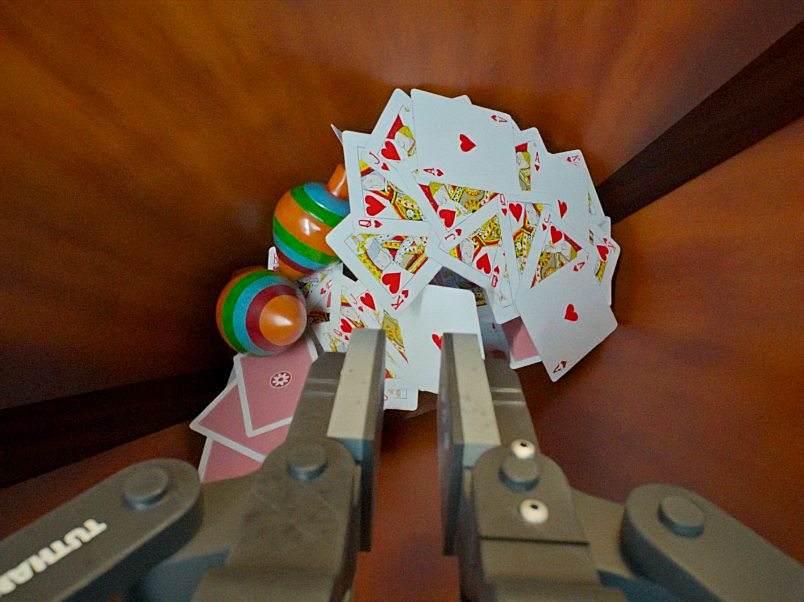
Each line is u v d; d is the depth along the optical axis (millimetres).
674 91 242
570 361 288
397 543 203
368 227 239
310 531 63
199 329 347
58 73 168
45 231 212
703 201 255
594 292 309
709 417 180
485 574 59
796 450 143
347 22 209
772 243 214
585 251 312
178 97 204
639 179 295
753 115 204
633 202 311
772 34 186
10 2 142
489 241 275
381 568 189
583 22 240
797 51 177
